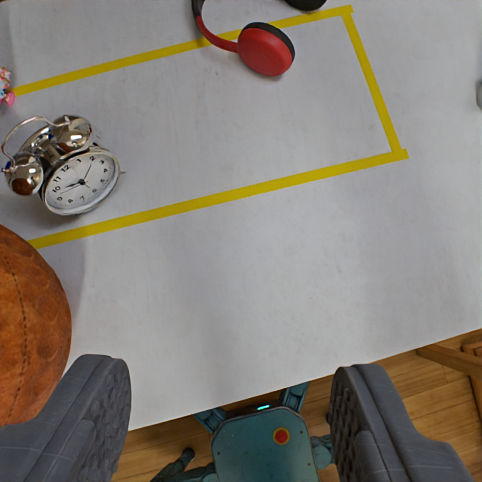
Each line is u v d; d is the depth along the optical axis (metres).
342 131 0.479
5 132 0.472
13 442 0.057
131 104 0.480
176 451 1.172
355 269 0.453
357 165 0.473
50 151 0.355
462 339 1.237
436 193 0.469
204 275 0.450
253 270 0.451
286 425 0.938
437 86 0.491
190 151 0.472
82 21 0.497
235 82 0.487
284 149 0.474
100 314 0.441
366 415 0.066
